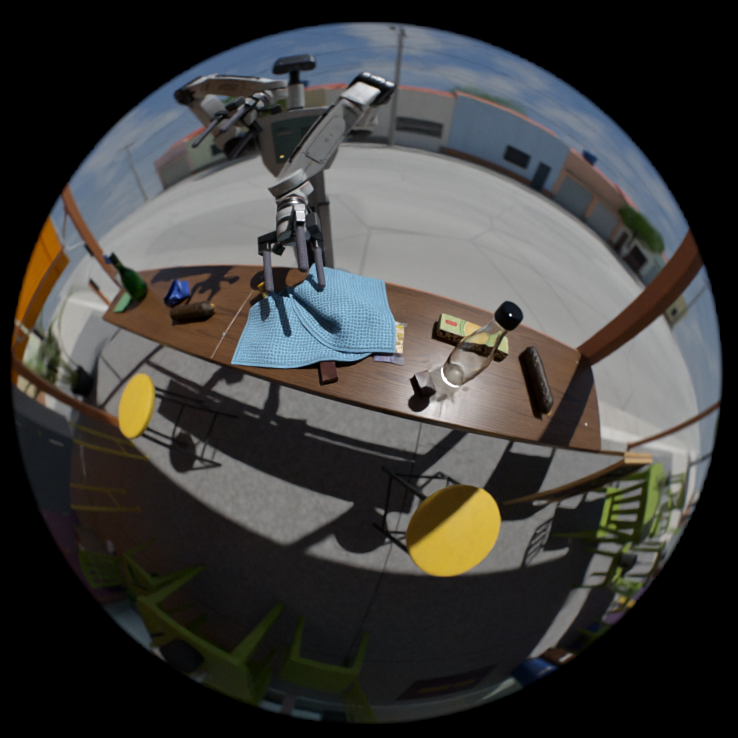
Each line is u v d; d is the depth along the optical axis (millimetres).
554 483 1101
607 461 1117
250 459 1156
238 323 436
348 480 1146
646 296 188
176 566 693
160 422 1181
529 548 895
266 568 855
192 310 410
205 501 997
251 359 393
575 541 829
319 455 1200
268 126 330
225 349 407
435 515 496
